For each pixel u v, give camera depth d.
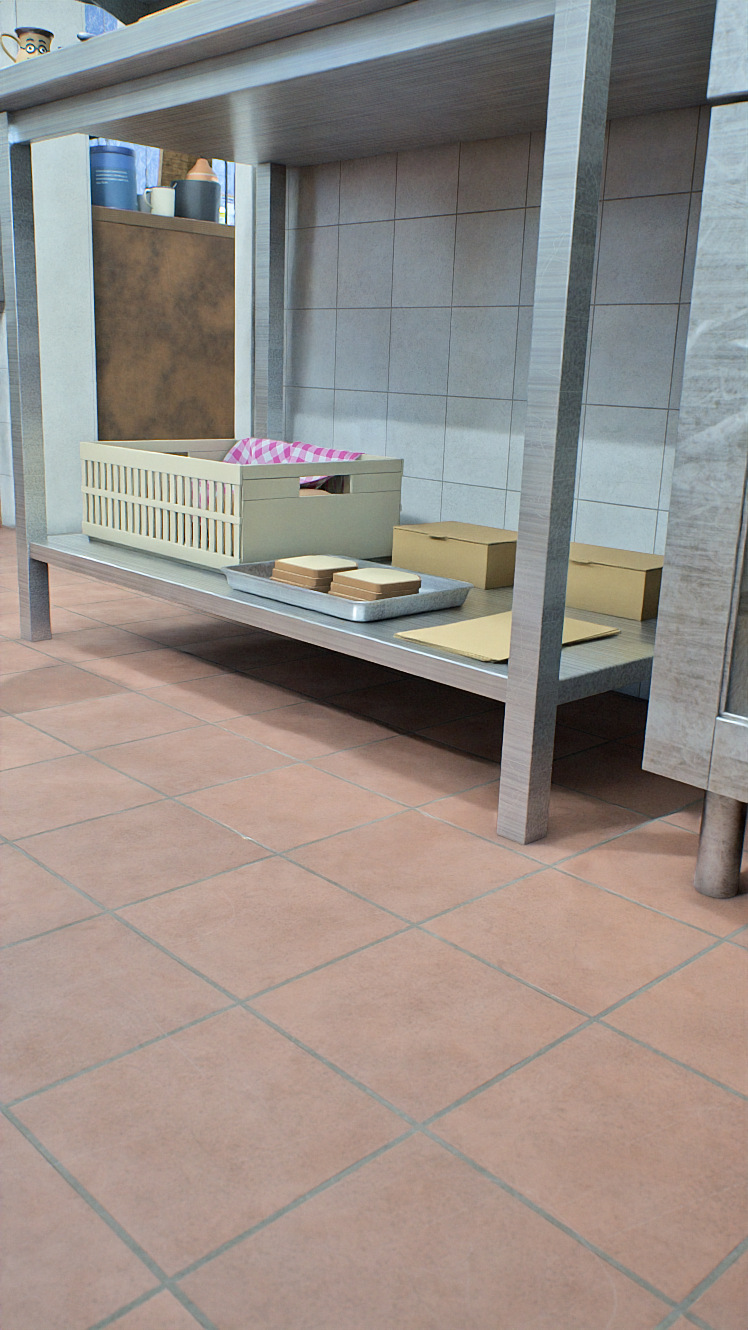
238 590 1.603
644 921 1.058
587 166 1.053
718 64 0.910
